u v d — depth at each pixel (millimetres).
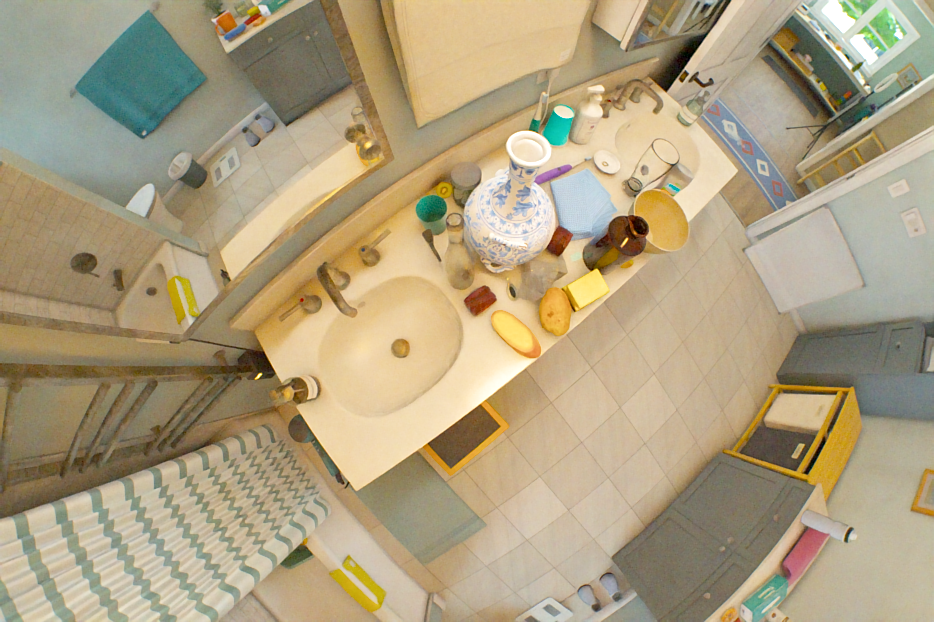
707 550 918
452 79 374
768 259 1503
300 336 709
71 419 300
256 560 710
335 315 717
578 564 1399
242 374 726
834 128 2025
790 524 665
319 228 612
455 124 603
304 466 1301
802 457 931
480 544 1421
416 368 843
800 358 1408
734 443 1491
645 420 1518
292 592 1138
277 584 1108
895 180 481
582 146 789
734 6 395
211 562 558
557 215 756
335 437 677
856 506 584
